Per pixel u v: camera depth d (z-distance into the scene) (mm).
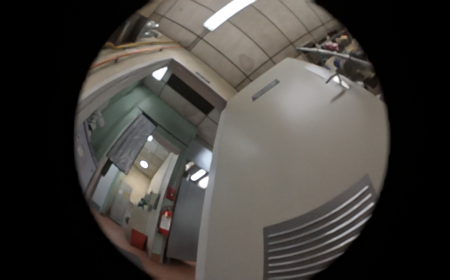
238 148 788
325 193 273
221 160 843
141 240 1051
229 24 1554
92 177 680
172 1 995
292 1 951
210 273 284
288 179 418
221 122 1456
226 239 405
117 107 1485
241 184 578
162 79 2240
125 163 1189
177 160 2112
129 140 1382
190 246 1299
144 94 2188
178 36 1655
